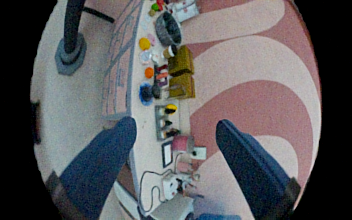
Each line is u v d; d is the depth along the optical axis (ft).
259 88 1.438
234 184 1.576
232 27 1.727
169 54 1.841
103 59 2.815
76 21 0.687
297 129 0.678
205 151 1.958
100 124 2.685
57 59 0.858
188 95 1.917
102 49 2.719
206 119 2.103
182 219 1.308
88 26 1.879
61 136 1.161
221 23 1.887
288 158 0.771
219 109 1.949
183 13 2.090
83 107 2.111
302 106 0.571
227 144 0.193
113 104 1.833
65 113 1.420
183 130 2.347
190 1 1.972
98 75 2.666
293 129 0.785
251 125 1.526
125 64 1.601
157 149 1.637
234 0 1.563
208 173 1.970
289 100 0.917
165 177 1.683
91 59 2.328
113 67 2.046
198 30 2.264
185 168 1.998
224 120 0.235
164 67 1.644
